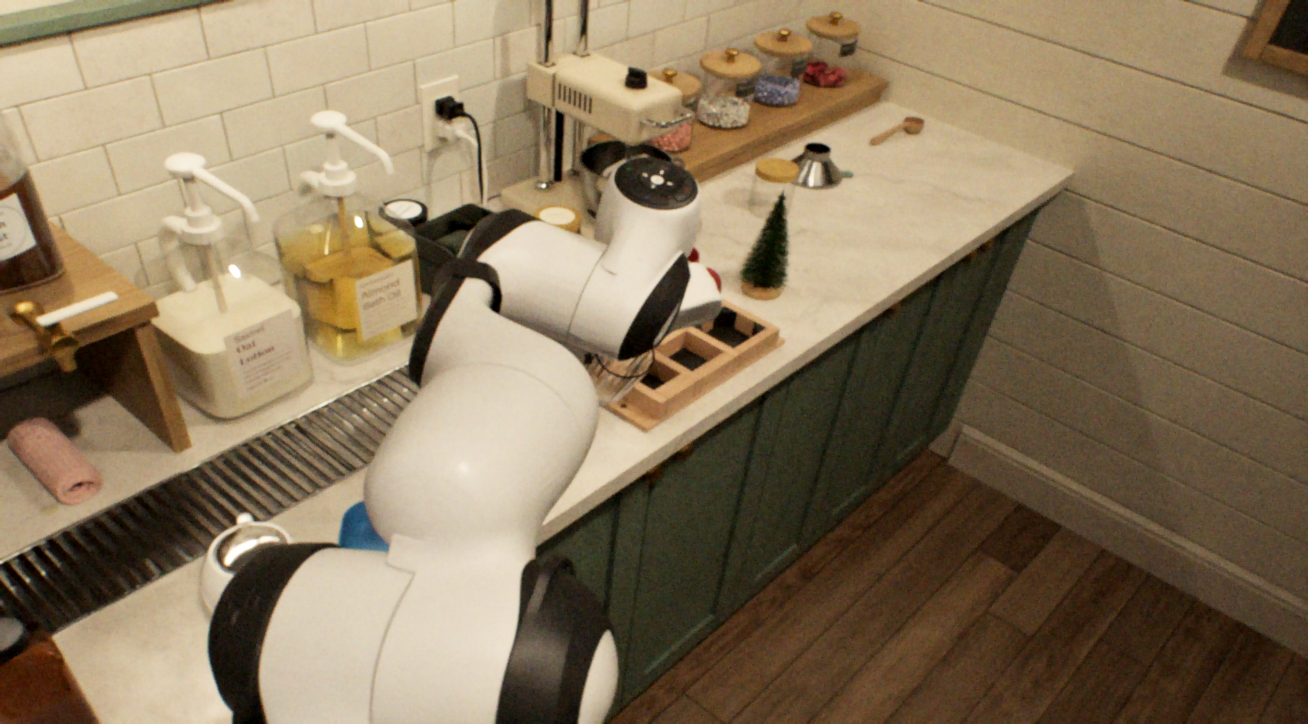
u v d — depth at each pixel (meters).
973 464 2.576
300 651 0.527
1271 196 1.829
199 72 1.261
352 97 1.447
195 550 1.129
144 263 1.348
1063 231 2.120
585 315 0.828
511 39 1.608
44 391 1.307
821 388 1.771
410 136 1.563
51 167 1.192
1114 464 2.319
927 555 2.377
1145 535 2.346
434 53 1.515
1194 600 2.335
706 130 1.931
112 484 1.194
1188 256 1.978
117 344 1.172
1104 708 2.089
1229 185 1.866
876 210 1.851
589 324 0.831
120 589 1.081
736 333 1.505
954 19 2.048
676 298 0.847
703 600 1.923
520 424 0.577
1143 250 2.030
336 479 1.230
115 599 1.078
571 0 1.658
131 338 1.125
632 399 1.357
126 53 1.184
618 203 0.832
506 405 0.583
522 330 0.681
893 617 2.228
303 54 1.353
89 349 1.263
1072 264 2.144
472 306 0.713
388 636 0.523
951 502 2.520
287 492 1.209
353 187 1.284
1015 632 2.223
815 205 1.848
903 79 2.186
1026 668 2.151
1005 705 2.076
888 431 2.199
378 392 1.363
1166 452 2.218
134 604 1.067
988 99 2.084
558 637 0.524
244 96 1.323
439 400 0.582
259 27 1.287
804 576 2.298
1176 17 1.786
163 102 1.248
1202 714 2.097
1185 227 1.954
